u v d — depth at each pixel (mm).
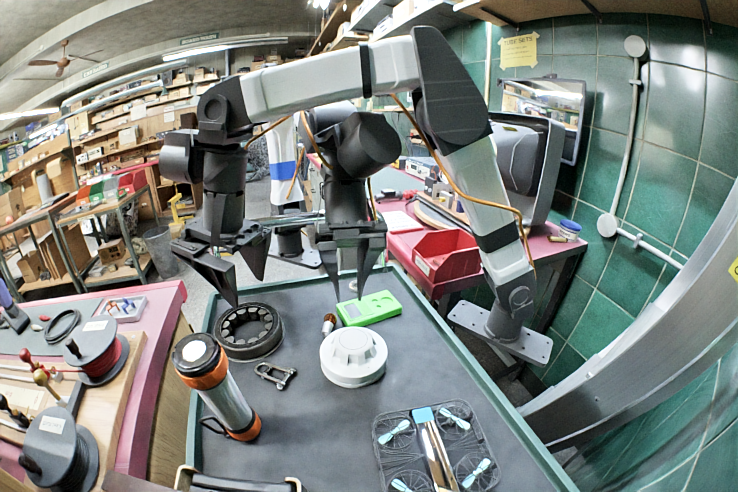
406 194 1015
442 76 206
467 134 232
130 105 3840
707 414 78
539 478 195
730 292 75
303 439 263
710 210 292
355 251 1618
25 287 1078
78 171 2570
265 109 234
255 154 4782
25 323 208
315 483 214
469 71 1126
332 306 492
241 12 2658
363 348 342
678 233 408
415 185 1213
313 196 2433
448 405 309
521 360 1053
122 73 3428
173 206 2669
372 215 360
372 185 1185
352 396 325
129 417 180
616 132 549
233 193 293
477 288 1414
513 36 797
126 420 175
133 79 2353
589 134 650
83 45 1480
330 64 219
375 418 276
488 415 289
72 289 1483
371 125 266
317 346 403
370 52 212
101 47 1864
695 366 112
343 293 529
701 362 106
